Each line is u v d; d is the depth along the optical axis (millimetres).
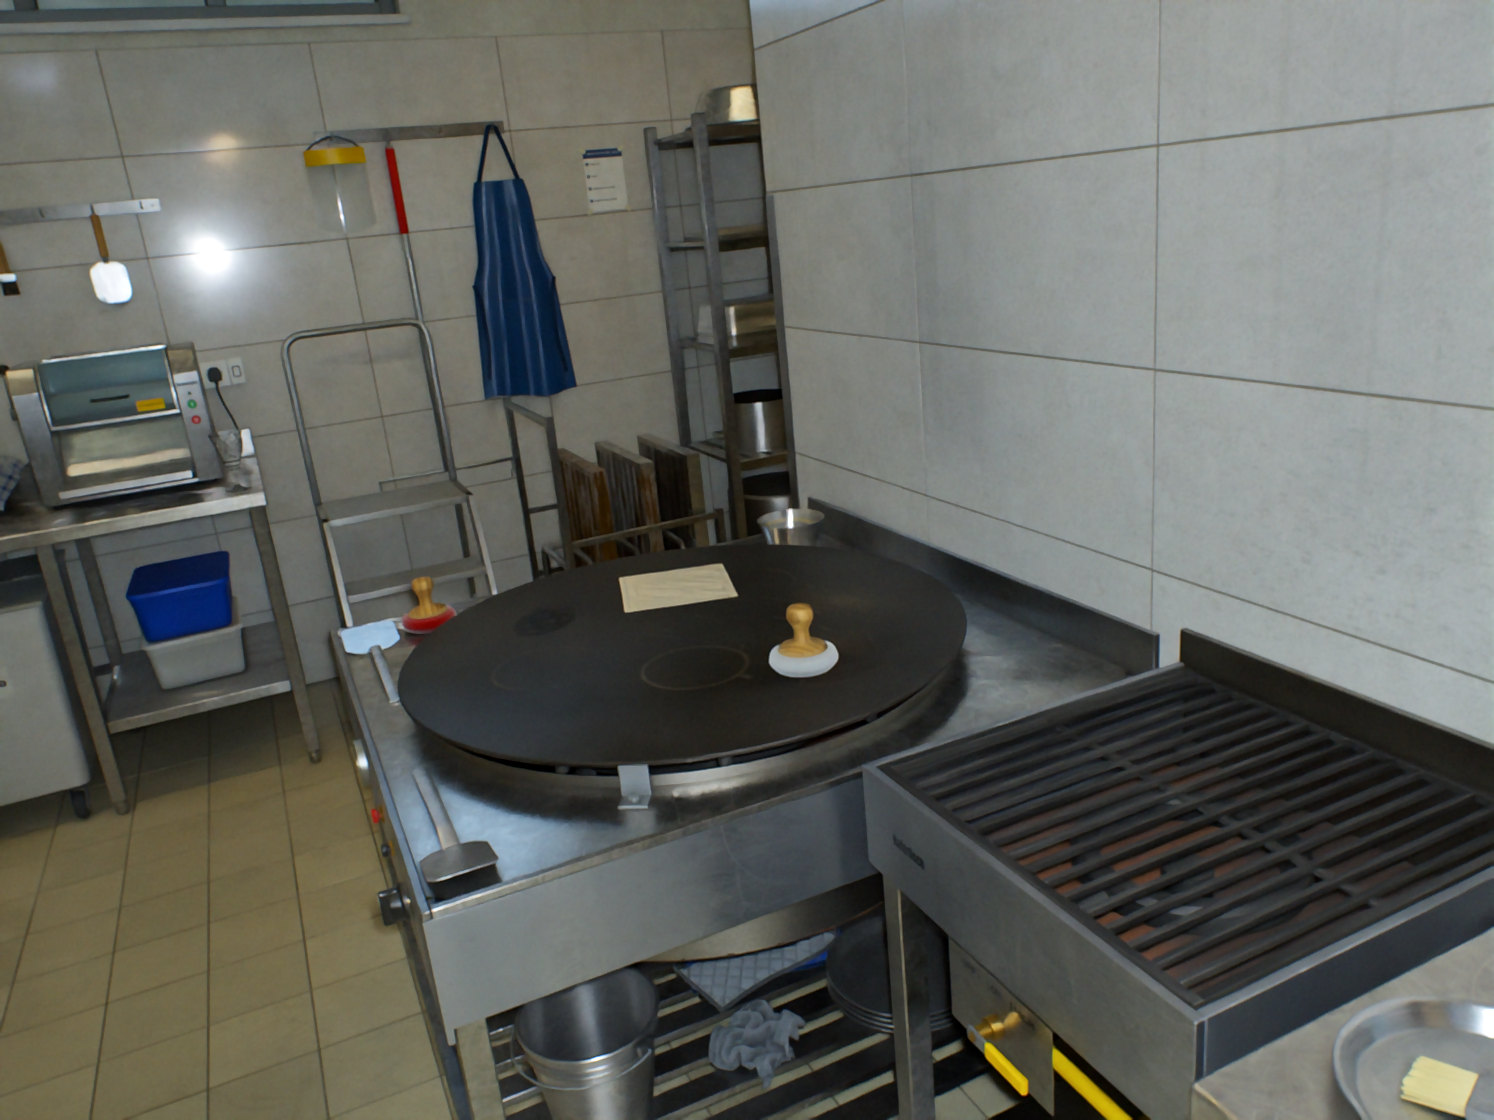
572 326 4090
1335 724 1380
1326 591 1395
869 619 1877
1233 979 972
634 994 1746
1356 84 1221
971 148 1842
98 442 3228
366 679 1971
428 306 3861
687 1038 2102
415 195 3760
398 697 1866
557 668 1803
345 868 2793
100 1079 2149
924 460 2174
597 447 4070
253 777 3330
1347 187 1256
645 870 1362
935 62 1880
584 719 1608
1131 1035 1010
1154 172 1502
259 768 3385
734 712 1582
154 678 3413
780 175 2460
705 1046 1840
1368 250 1249
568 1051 1761
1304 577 1420
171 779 3370
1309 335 1340
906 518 2280
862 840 1495
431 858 1370
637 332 4200
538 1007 1717
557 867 1313
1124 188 1557
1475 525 1204
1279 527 1439
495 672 1812
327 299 3720
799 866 1460
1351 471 1327
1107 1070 1056
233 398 3670
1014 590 1930
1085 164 1615
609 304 4129
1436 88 1145
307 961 2446
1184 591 1616
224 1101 2061
